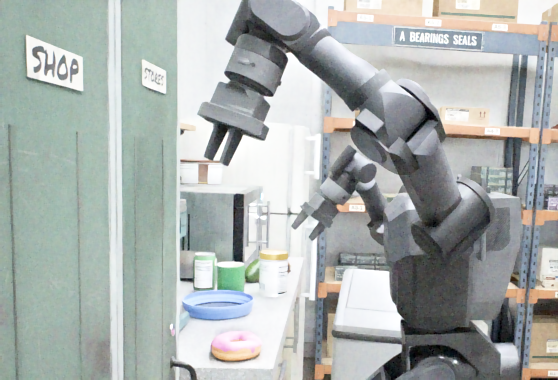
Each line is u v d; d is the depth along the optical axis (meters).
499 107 3.612
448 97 3.579
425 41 3.024
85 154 0.615
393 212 1.243
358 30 2.993
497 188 3.250
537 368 3.321
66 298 0.583
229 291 1.550
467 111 3.160
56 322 0.564
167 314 0.955
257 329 1.329
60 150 0.558
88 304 0.638
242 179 2.298
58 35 0.545
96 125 0.640
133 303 0.786
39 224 0.523
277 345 1.225
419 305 1.257
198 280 1.621
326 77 0.901
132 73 0.747
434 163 0.934
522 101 3.553
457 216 1.078
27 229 0.503
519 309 3.261
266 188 2.310
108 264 0.691
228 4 3.405
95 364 0.663
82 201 0.608
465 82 3.575
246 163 2.291
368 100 0.879
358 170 1.600
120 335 0.741
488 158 3.649
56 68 0.541
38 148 0.516
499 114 3.618
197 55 3.018
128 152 0.744
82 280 0.615
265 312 1.475
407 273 1.247
